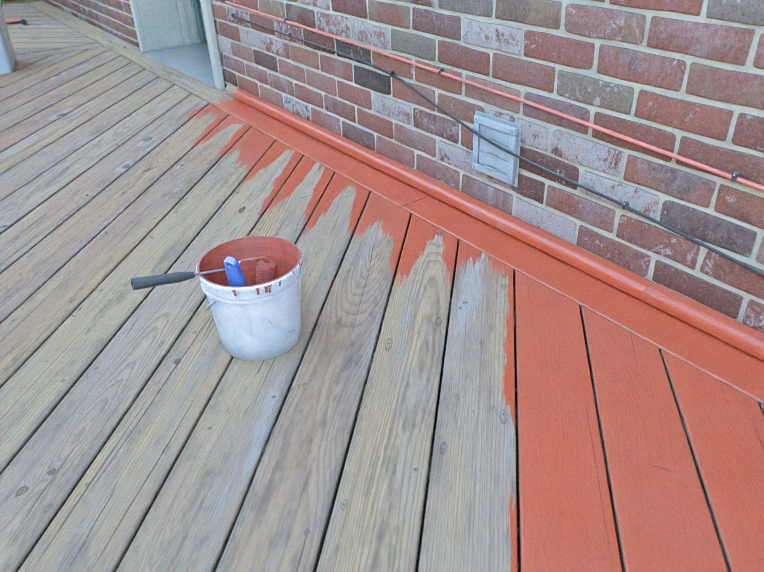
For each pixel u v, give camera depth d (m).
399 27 1.915
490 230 1.812
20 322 1.519
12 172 2.308
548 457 1.118
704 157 1.290
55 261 1.758
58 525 1.037
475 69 1.718
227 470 1.119
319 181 2.141
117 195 2.108
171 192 2.110
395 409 1.231
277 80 2.637
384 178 2.141
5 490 1.102
